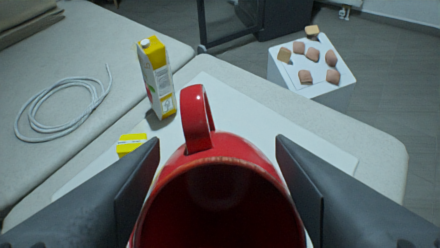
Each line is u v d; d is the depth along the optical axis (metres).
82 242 0.073
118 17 1.194
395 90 1.698
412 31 2.228
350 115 1.565
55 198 0.531
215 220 0.210
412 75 1.797
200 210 0.212
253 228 0.194
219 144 0.145
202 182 0.215
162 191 0.181
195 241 0.194
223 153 0.136
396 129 1.461
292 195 0.124
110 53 0.956
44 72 0.893
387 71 1.850
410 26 2.231
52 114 0.727
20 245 0.068
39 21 1.139
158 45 0.587
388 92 1.689
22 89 0.826
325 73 1.010
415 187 1.204
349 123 0.622
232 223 0.206
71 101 0.766
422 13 2.145
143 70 0.614
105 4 3.238
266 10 2.119
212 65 0.847
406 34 2.199
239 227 0.201
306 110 0.667
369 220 0.074
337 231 0.080
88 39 1.051
